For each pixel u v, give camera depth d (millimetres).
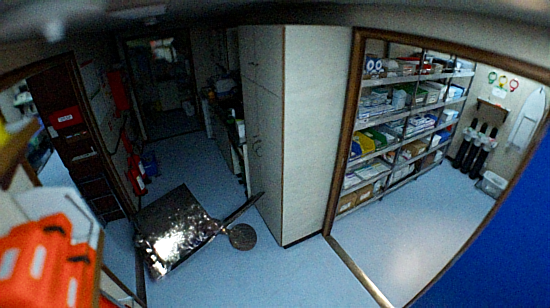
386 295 1701
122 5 689
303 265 2045
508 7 388
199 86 4108
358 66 1368
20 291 311
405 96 1992
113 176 2055
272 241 2301
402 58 2062
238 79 3451
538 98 1897
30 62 840
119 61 2942
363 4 1136
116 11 706
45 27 288
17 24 225
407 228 2335
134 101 3662
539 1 248
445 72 2302
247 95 1891
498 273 654
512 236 606
